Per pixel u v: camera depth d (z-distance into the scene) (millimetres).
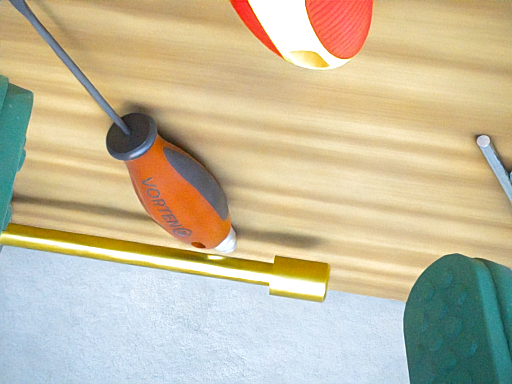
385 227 351
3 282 443
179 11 238
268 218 363
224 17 237
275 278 356
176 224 314
